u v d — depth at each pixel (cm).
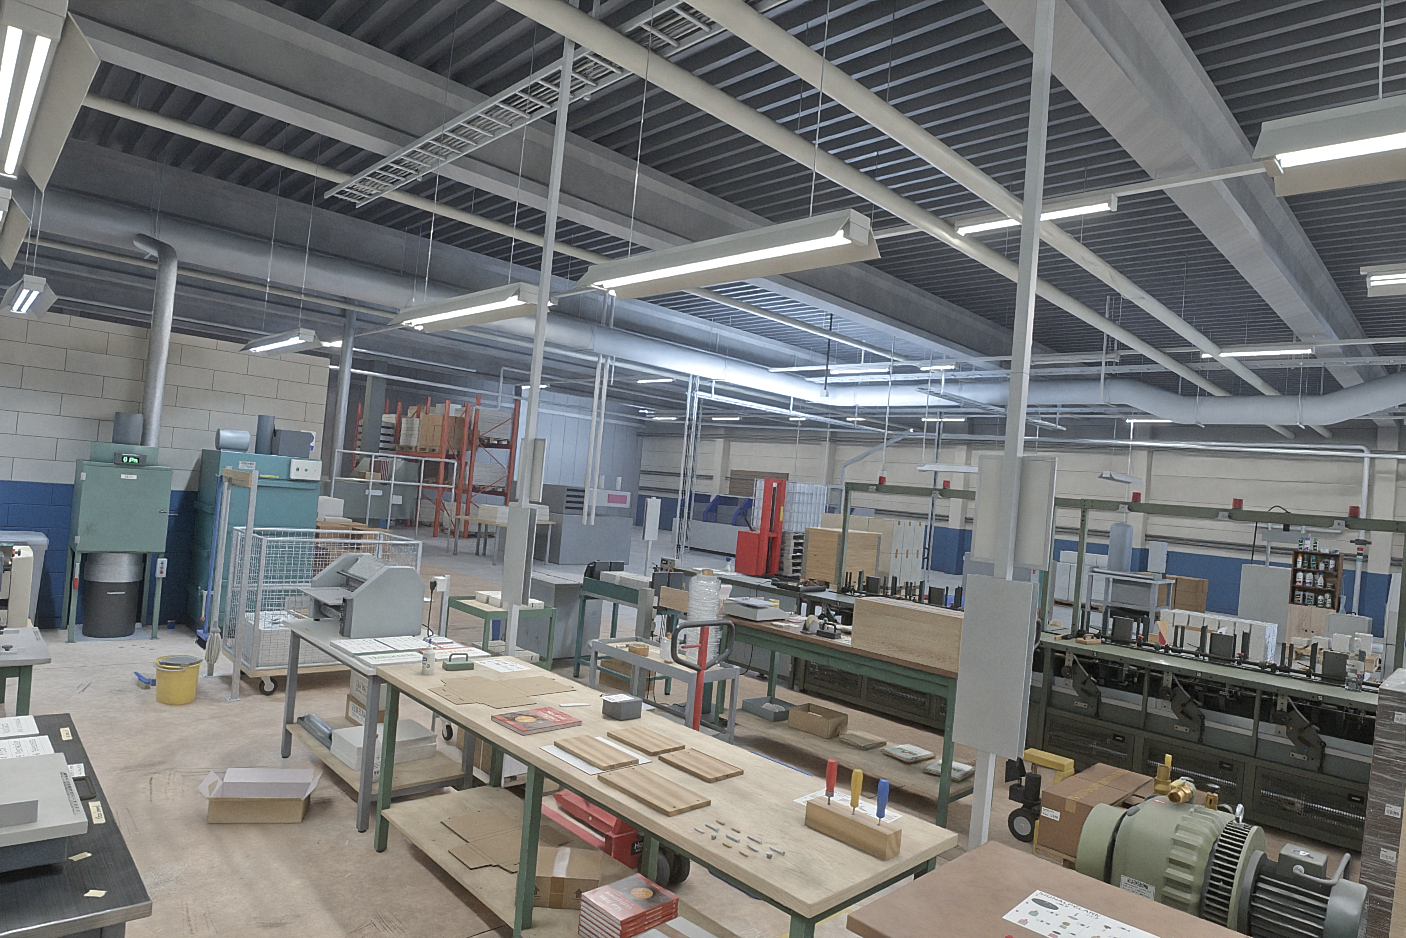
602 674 708.2
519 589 413.5
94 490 668.1
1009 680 228.6
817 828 229.8
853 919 178.2
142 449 697.7
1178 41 507.2
